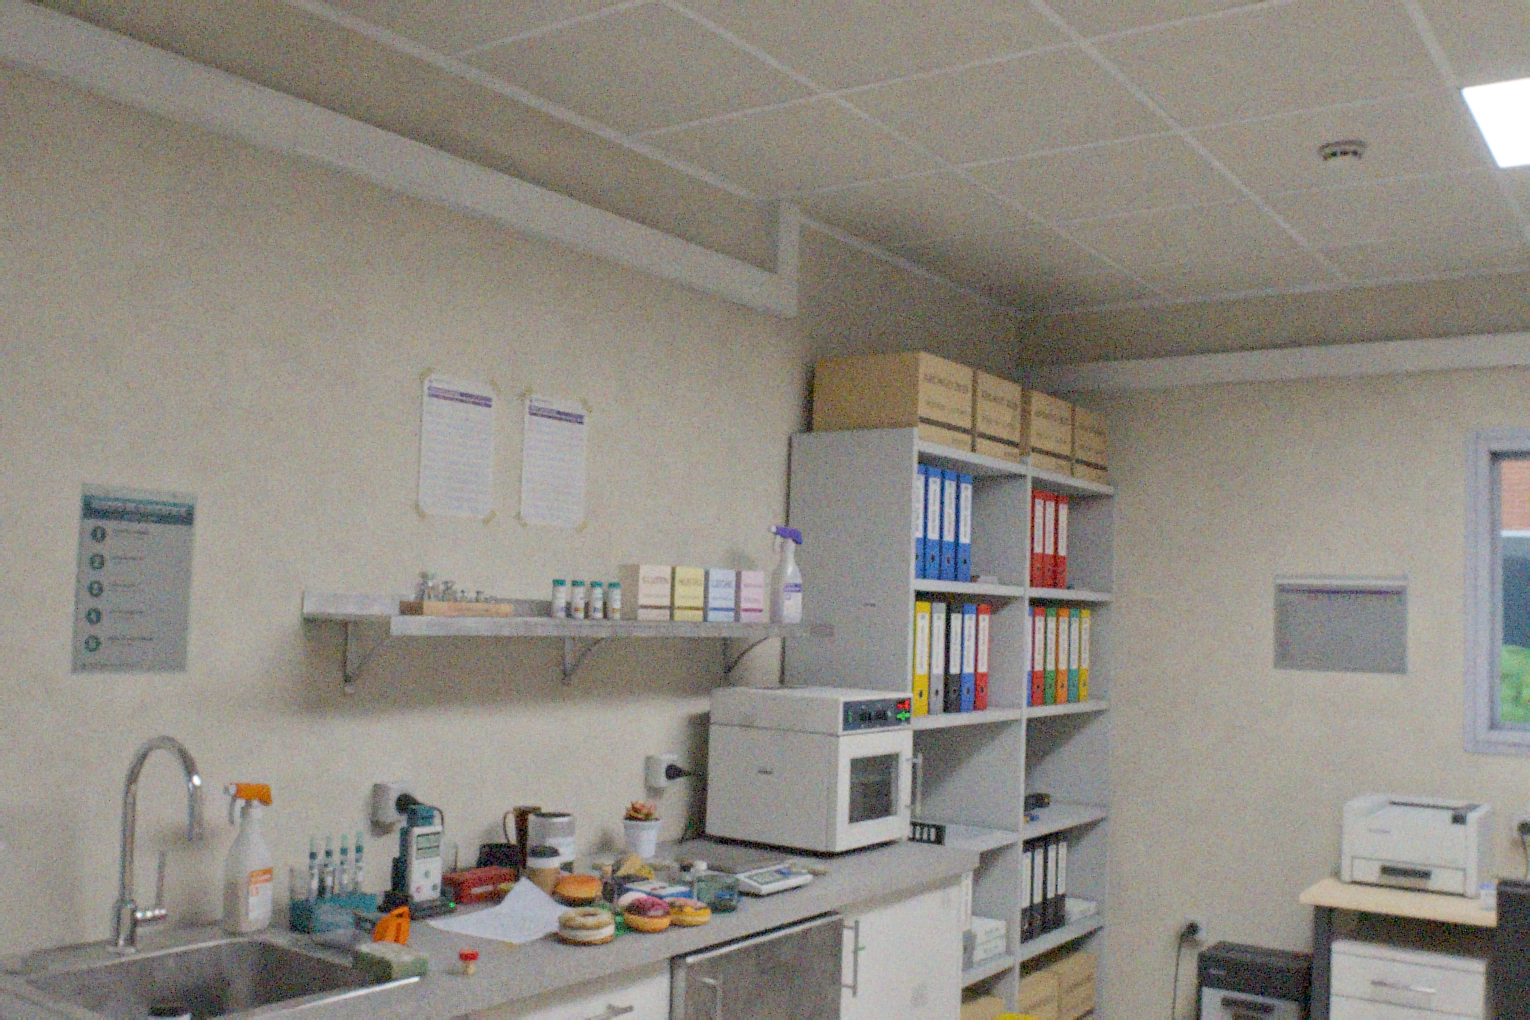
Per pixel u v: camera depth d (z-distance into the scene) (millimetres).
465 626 2694
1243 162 3498
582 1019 2412
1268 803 4703
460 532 3034
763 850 3472
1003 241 4337
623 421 3476
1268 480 4778
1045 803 4926
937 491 3979
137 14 2418
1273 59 2844
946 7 2665
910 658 3789
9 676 2231
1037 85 3044
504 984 2207
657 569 3298
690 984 2596
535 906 2721
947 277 4829
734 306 3859
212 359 2542
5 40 2178
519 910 2684
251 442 2609
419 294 2944
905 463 3825
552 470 3266
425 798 2946
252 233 2612
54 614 2295
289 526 2676
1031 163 3575
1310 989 4319
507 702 3145
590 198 3382
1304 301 4747
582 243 3285
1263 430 4799
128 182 2406
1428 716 4433
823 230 4229
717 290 3720
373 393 2844
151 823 2433
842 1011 3101
